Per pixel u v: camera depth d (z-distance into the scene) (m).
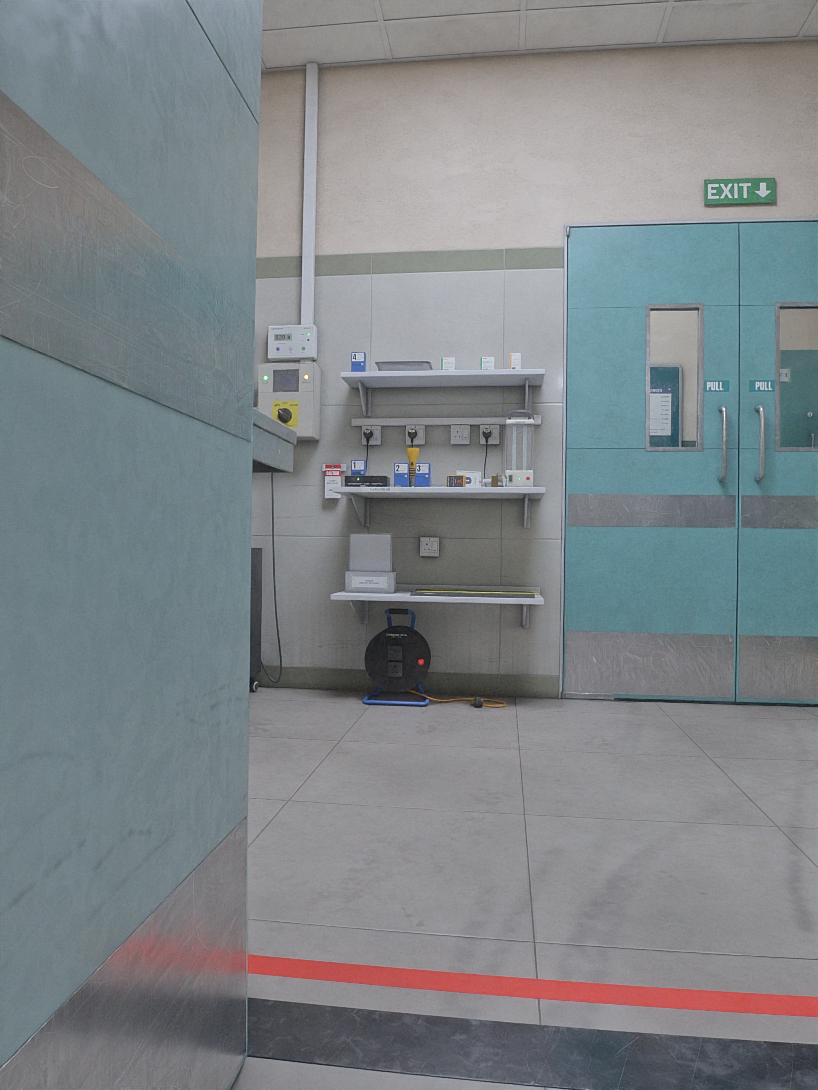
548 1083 0.875
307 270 3.343
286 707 2.979
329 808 1.828
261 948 1.176
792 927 1.253
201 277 0.743
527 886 1.412
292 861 1.512
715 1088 0.864
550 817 1.784
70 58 0.509
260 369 3.281
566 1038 0.959
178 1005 0.705
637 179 3.197
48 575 0.500
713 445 3.147
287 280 3.391
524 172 3.260
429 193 3.314
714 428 3.147
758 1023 0.990
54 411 0.504
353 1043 0.945
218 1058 0.808
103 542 0.570
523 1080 0.880
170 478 0.685
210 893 0.785
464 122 3.295
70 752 0.528
